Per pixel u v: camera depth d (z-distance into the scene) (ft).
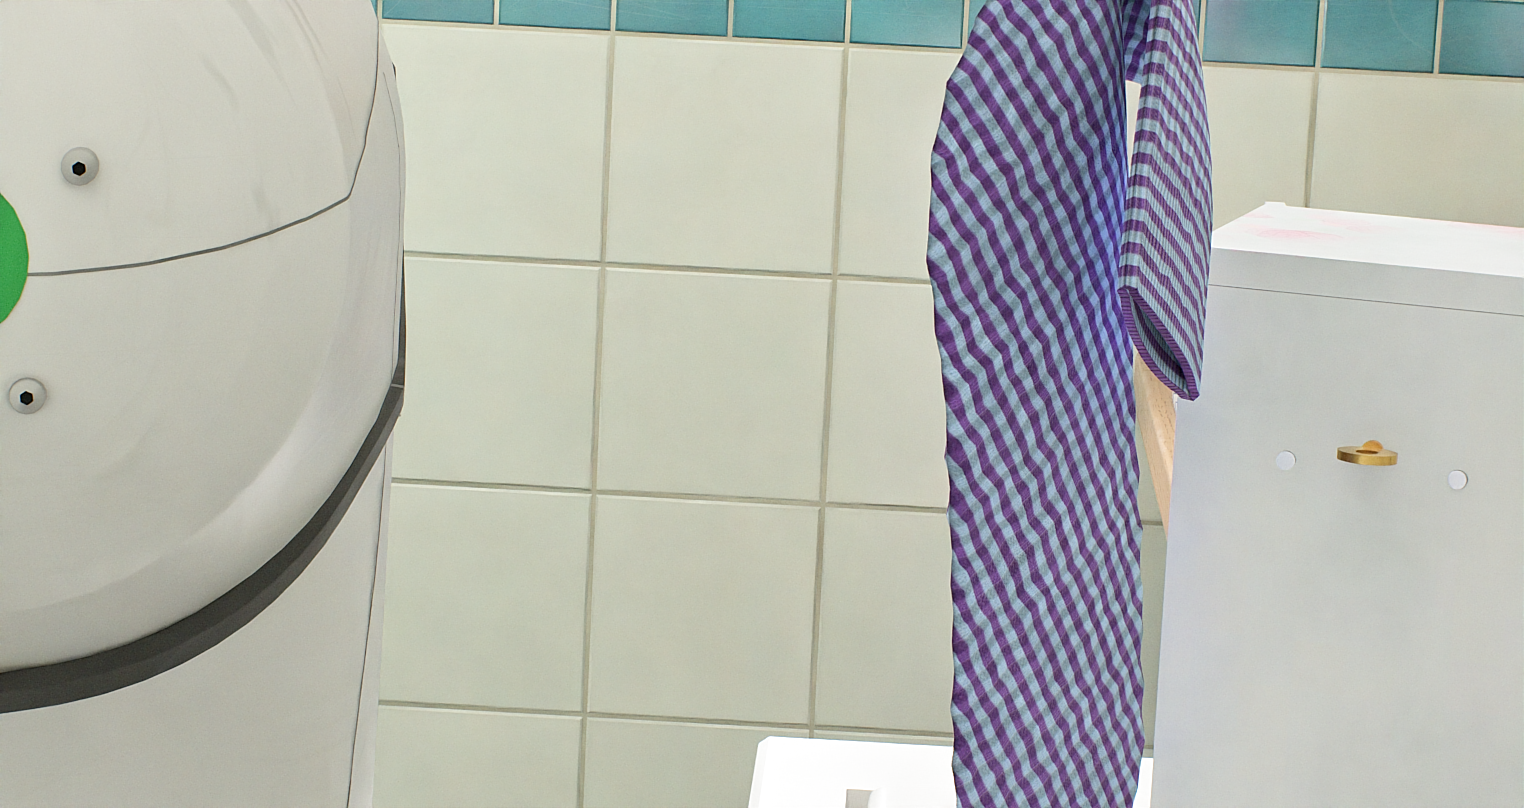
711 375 9.128
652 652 9.244
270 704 1.809
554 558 9.216
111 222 1.552
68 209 1.546
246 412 1.612
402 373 1.811
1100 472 3.543
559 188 9.067
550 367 9.140
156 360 1.575
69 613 1.651
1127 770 3.638
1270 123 8.981
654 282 9.095
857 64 8.994
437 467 9.189
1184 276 3.462
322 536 1.751
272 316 1.602
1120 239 3.524
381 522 1.845
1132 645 3.618
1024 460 3.469
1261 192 9.008
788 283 9.084
